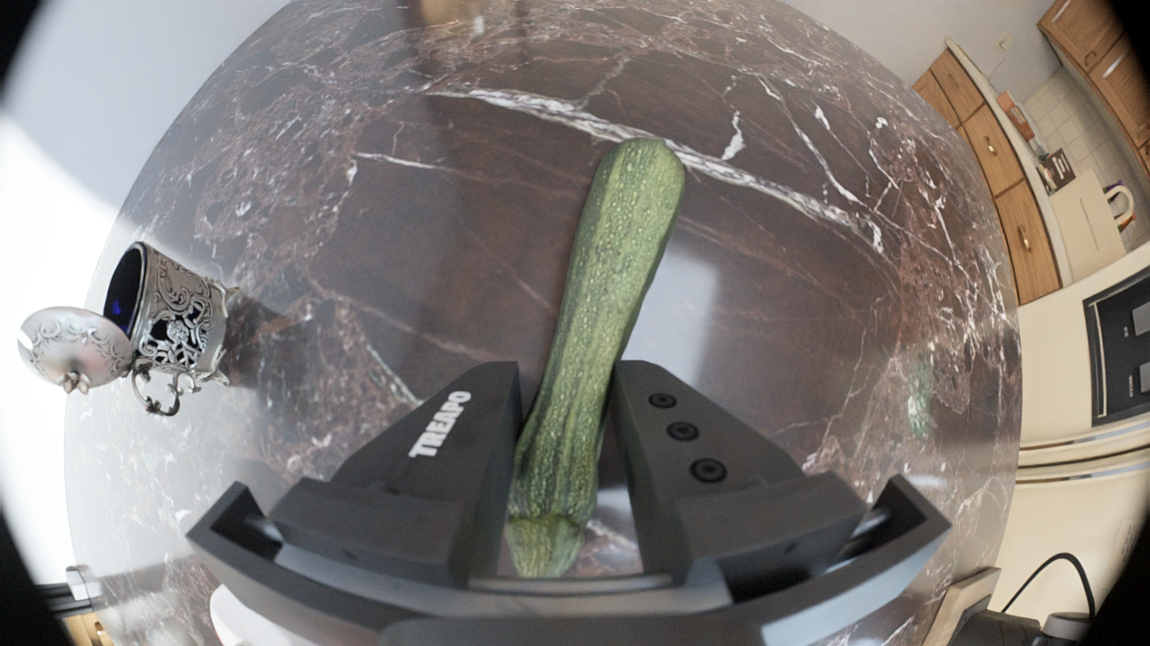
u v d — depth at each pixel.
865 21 0.844
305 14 0.218
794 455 0.132
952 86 0.677
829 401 0.141
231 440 0.109
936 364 0.154
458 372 0.133
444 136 0.168
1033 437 0.242
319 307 0.135
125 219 0.132
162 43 0.105
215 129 0.165
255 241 0.141
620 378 0.107
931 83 0.804
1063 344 0.213
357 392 0.126
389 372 0.130
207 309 0.101
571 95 0.184
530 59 0.193
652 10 0.231
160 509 0.081
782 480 0.058
